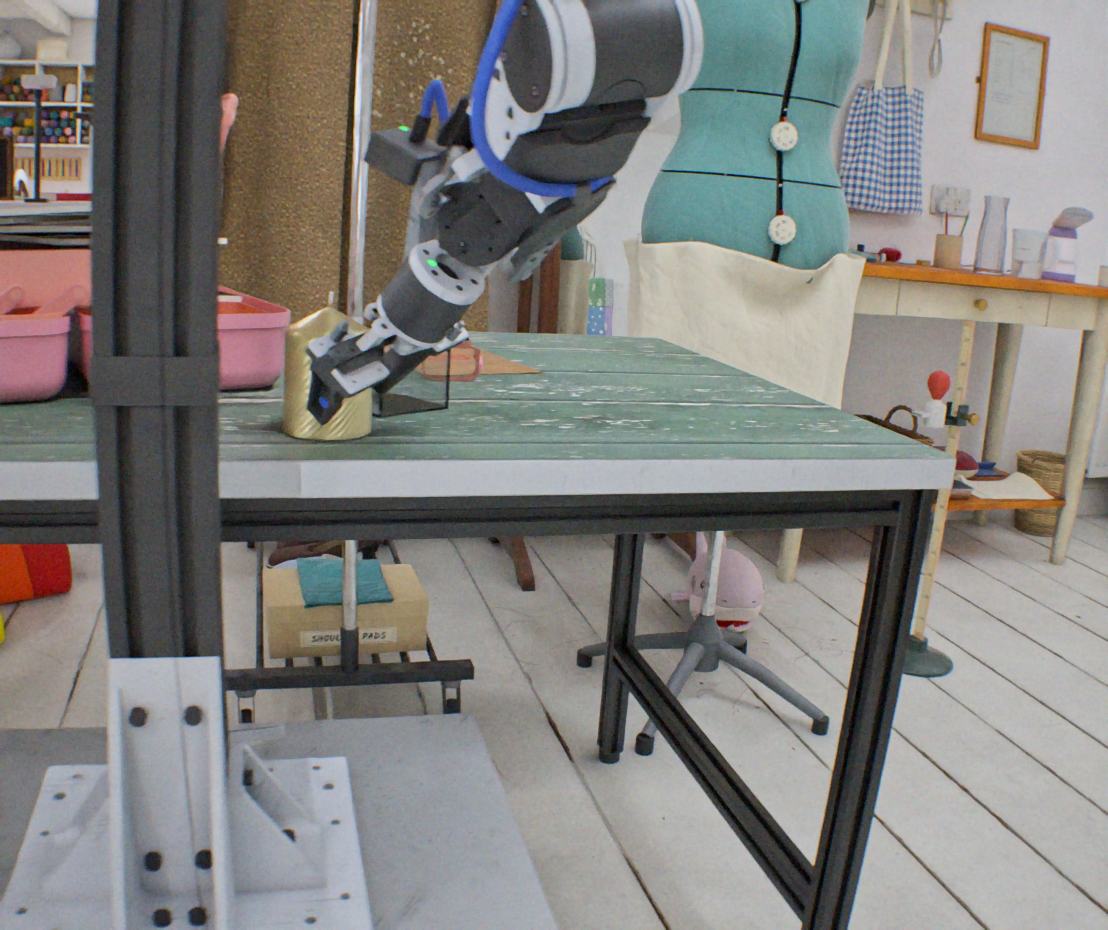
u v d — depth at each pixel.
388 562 2.516
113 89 0.449
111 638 0.515
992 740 1.786
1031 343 3.156
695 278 1.587
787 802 1.566
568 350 1.329
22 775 0.679
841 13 1.522
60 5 6.624
